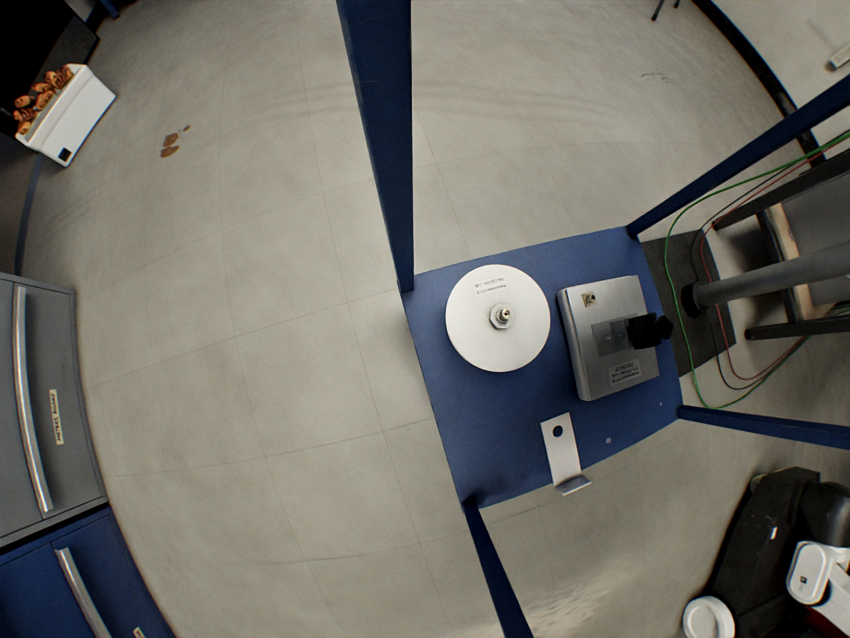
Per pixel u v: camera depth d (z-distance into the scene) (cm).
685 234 70.5
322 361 66.8
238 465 63.7
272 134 73.8
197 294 68.3
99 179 73.3
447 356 51.8
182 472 62.9
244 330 67.4
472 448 50.0
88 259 69.5
